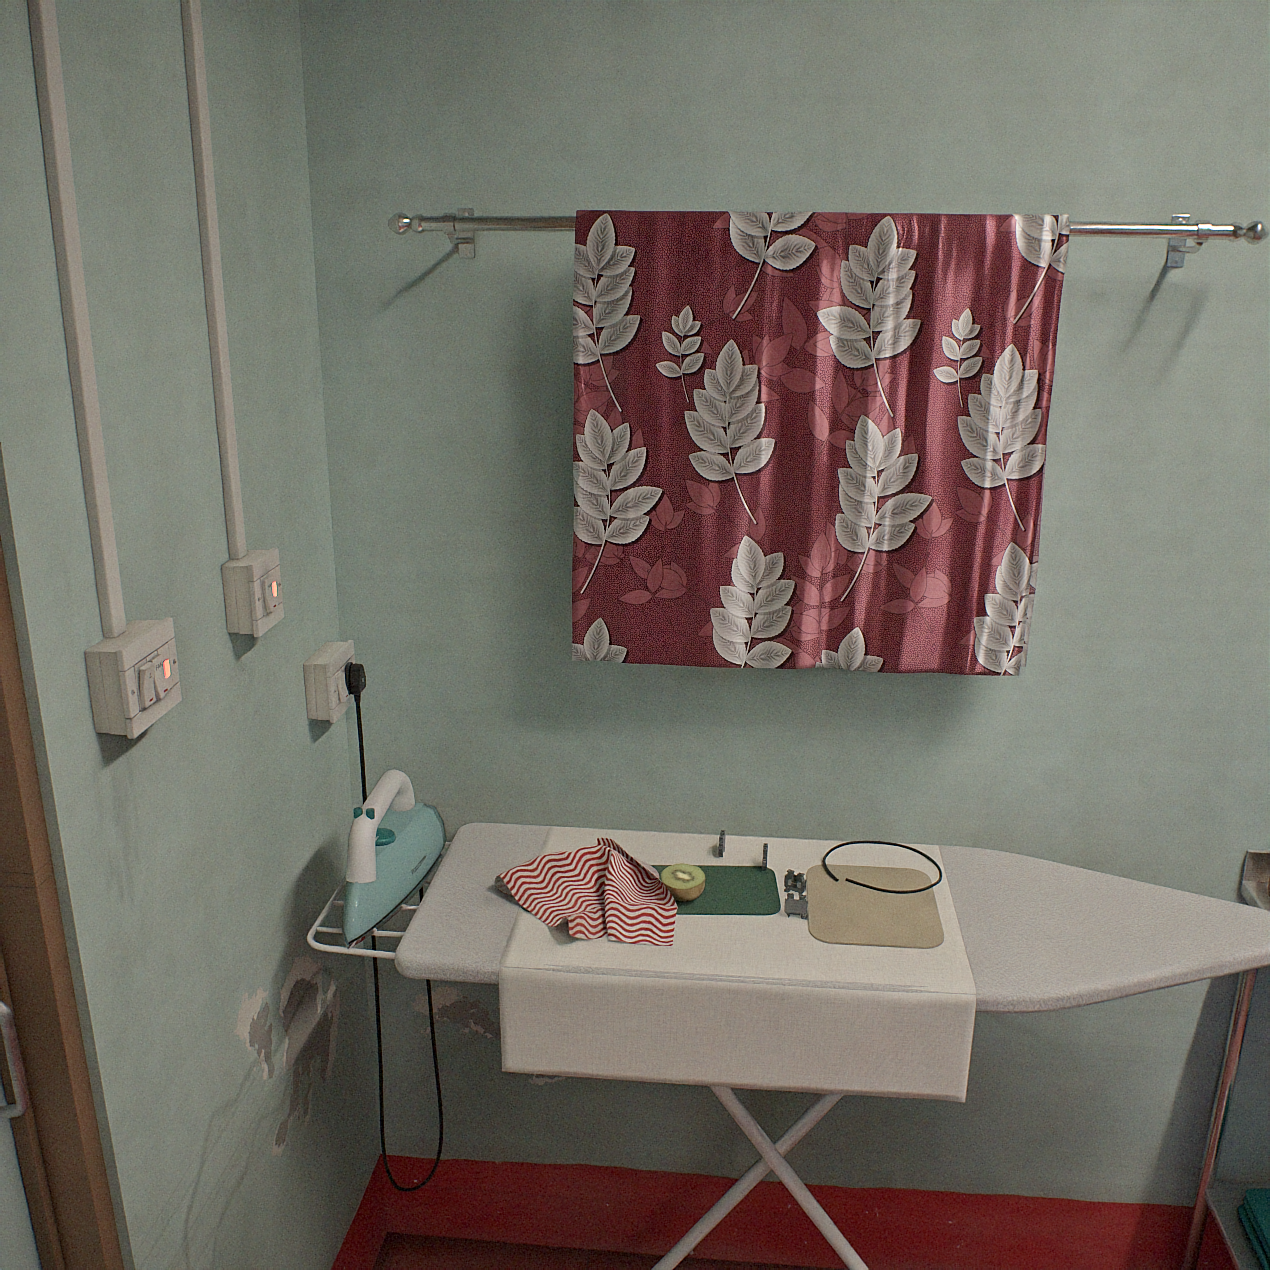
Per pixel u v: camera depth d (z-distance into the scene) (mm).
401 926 2034
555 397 1741
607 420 1637
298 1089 1766
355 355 1751
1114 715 1801
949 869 1723
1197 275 1605
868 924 1578
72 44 1092
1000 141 1580
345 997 1968
